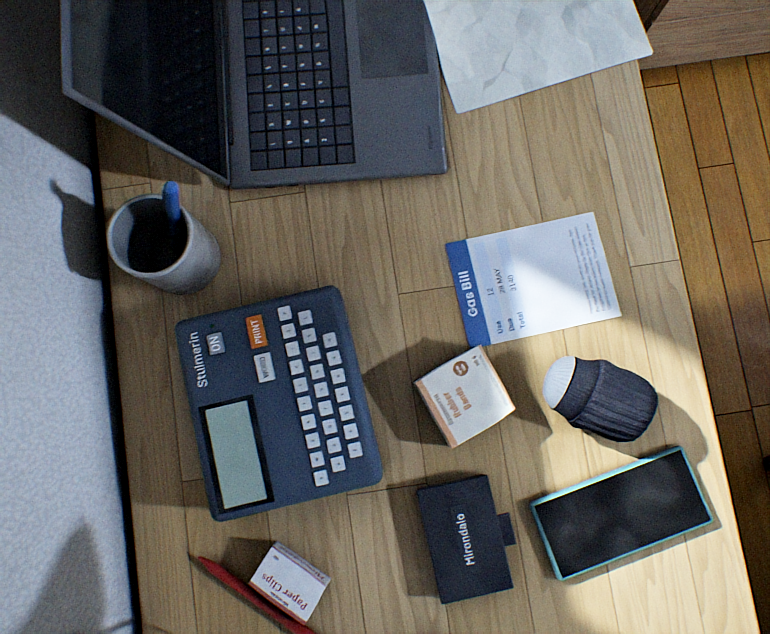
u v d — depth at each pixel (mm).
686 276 1327
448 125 640
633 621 577
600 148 636
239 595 583
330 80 633
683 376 605
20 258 490
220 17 632
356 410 548
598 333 612
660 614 578
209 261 588
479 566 568
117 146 640
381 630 578
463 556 569
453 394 575
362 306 617
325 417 548
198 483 596
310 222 628
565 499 582
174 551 588
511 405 574
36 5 579
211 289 620
